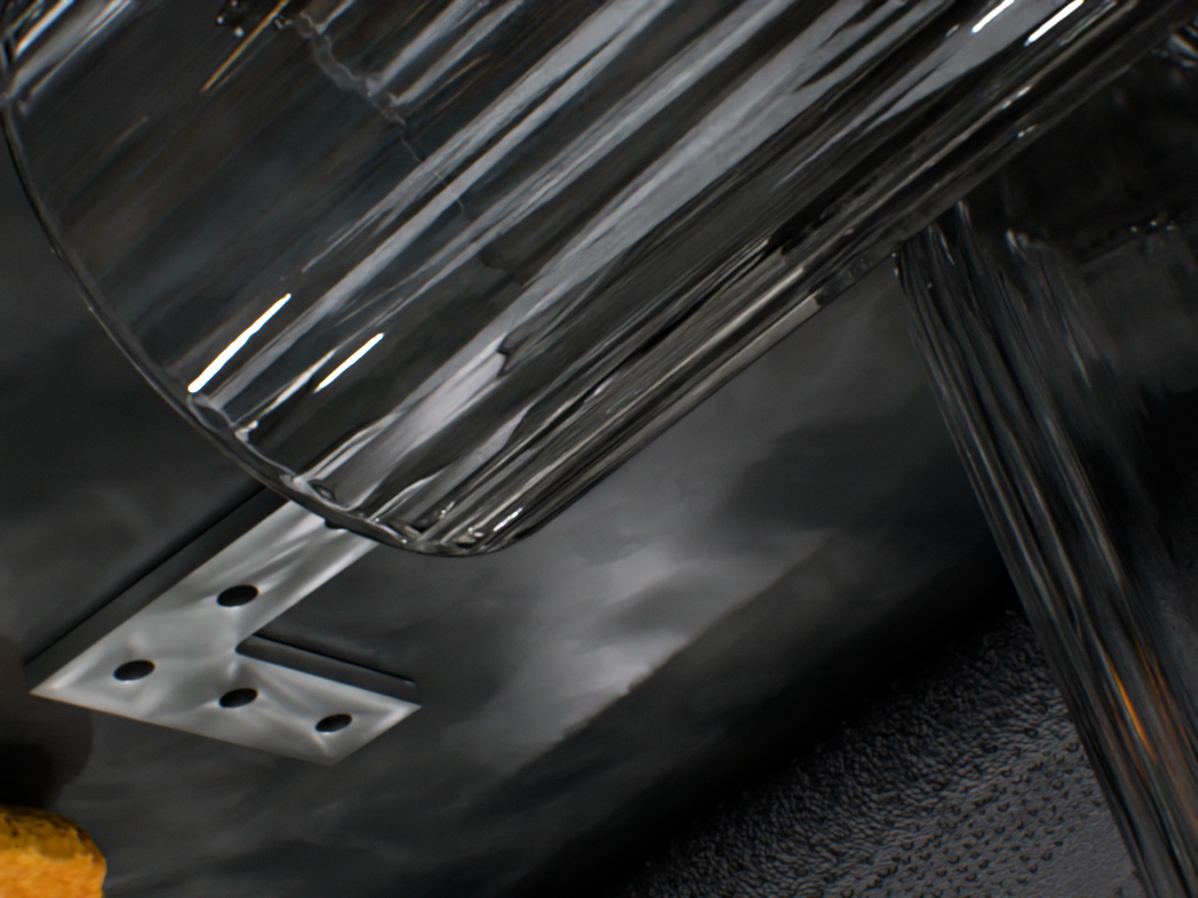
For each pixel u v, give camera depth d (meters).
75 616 0.332
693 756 0.430
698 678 0.404
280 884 0.423
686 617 0.385
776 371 0.333
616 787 0.431
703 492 0.354
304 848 0.414
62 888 0.360
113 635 0.330
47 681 0.335
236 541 0.320
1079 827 0.488
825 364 0.335
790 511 0.367
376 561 0.343
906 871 0.481
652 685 0.402
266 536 0.321
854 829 0.417
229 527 0.321
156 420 0.300
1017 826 0.479
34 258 0.268
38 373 0.285
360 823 0.412
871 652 0.416
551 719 0.401
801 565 0.382
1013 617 0.398
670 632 0.388
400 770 0.400
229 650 0.343
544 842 0.442
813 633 0.403
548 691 0.392
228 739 0.364
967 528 0.388
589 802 0.433
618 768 0.425
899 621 0.409
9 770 0.361
